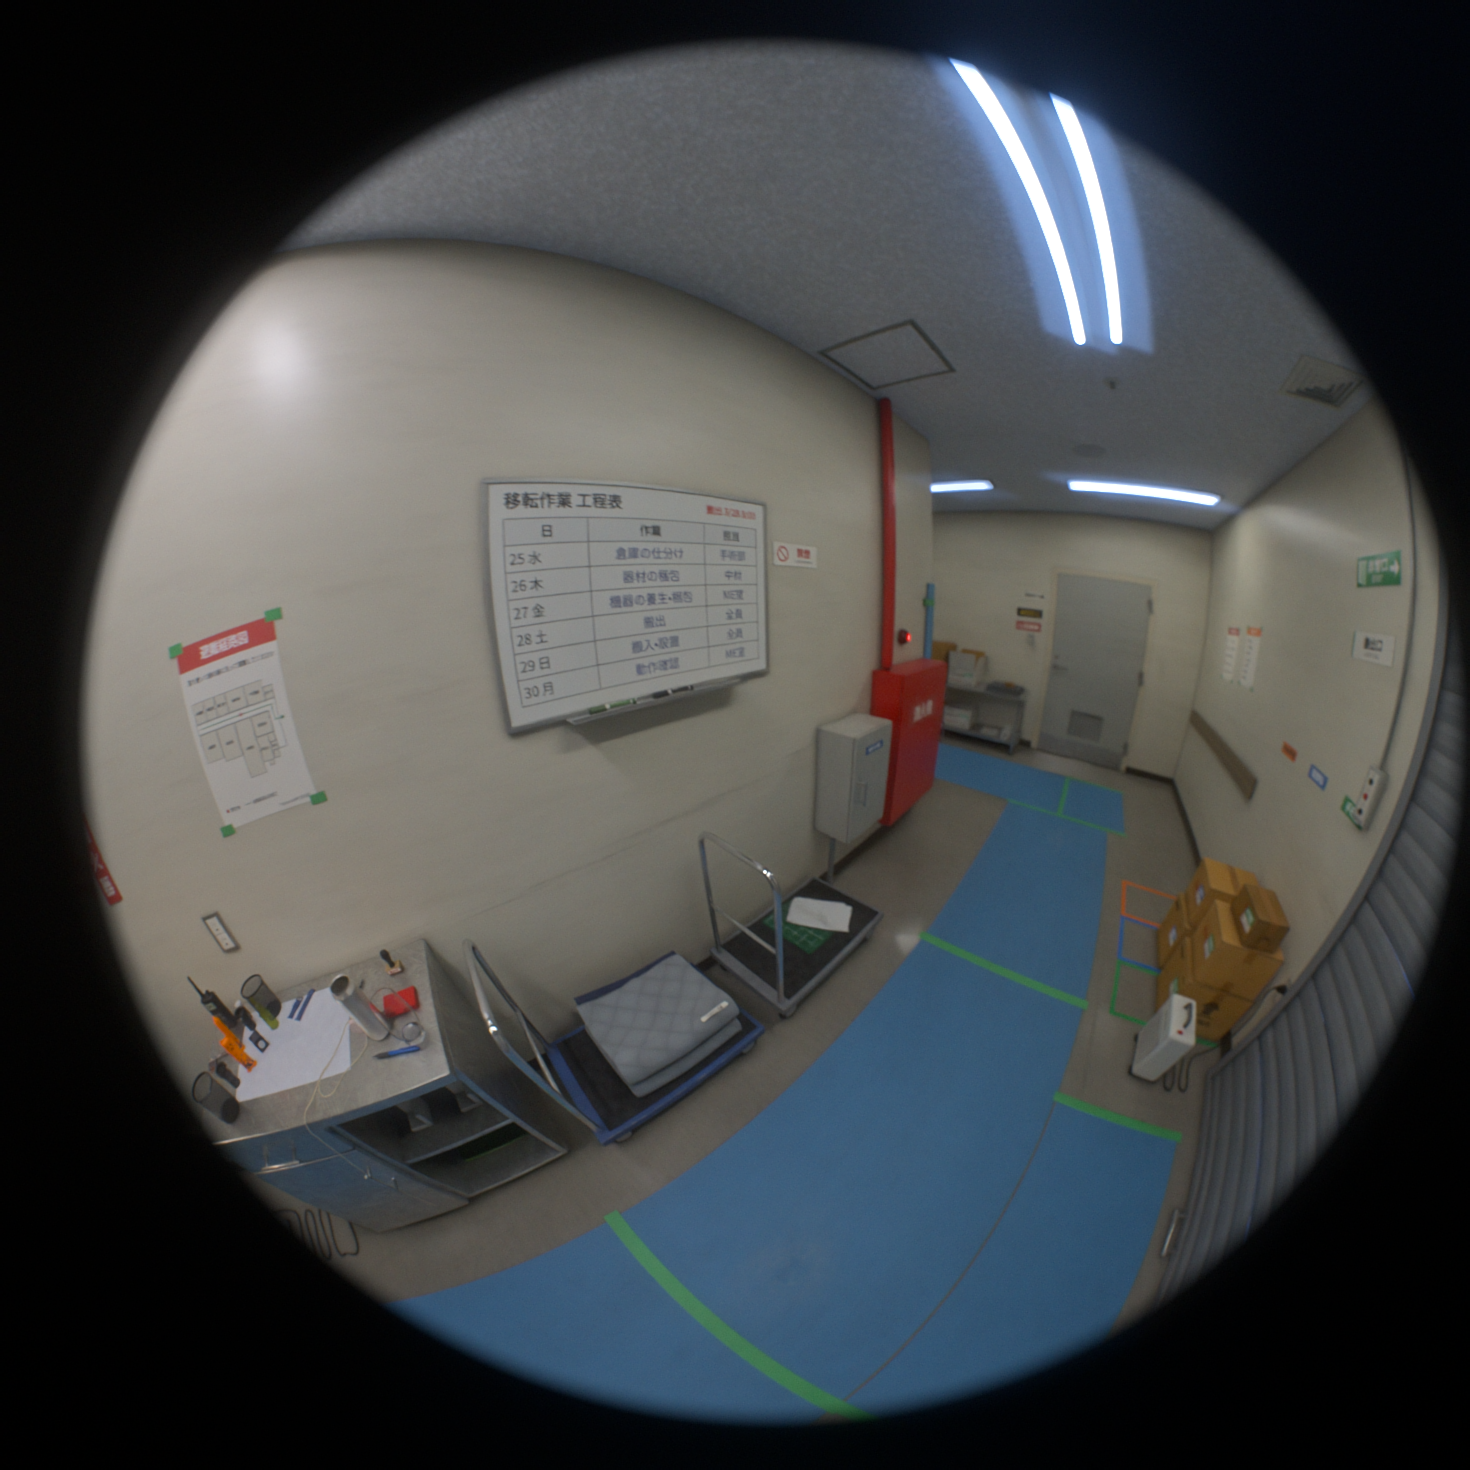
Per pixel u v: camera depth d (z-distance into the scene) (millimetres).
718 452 1082
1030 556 3501
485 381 545
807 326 1005
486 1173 506
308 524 375
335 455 364
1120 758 3285
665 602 1091
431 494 570
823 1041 1255
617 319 687
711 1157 799
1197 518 1897
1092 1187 431
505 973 919
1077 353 793
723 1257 460
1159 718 2890
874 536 1812
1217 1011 697
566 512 811
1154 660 2815
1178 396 719
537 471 732
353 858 577
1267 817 990
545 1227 440
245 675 332
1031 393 1208
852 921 1697
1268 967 549
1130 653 2990
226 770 306
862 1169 742
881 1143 825
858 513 1677
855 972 1584
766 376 1106
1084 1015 1111
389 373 368
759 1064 1165
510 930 926
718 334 915
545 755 943
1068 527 3097
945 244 485
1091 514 2871
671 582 1088
